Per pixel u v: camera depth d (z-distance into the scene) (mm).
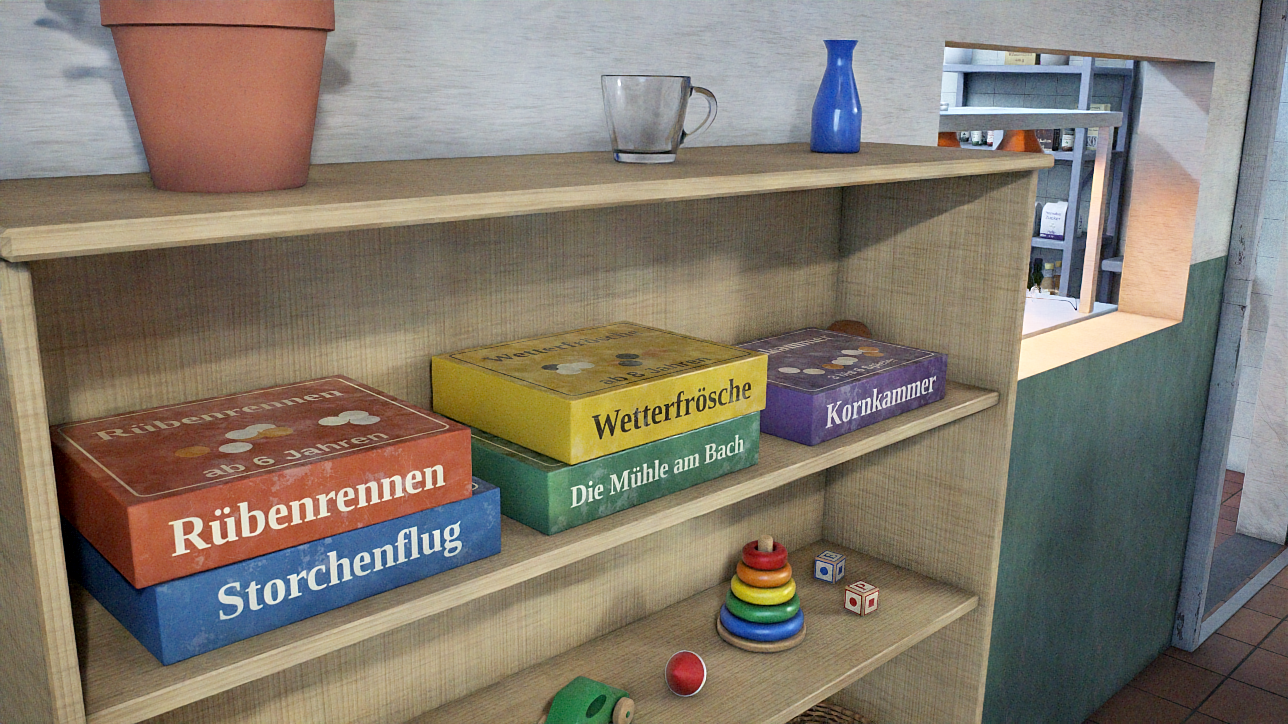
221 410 935
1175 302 2719
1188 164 2645
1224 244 2831
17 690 729
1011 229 1435
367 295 1096
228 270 991
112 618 824
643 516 1039
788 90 1505
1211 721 2753
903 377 1359
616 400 1018
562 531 1001
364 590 862
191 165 766
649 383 1044
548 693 1289
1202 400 2927
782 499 1651
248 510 782
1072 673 2636
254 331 1019
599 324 1323
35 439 630
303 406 950
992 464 1509
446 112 1134
